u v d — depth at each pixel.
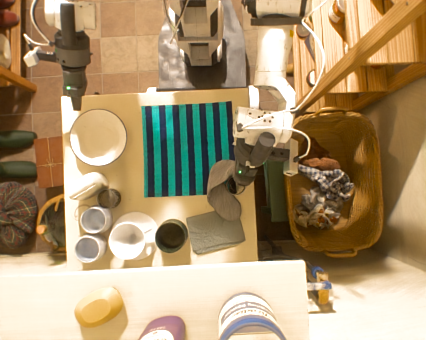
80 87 0.926
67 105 1.082
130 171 1.076
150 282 0.599
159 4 1.958
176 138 1.078
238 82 1.772
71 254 1.067
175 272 0.600
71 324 0.597
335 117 1.309
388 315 0.840
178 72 1.774
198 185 1.073
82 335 0.596
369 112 1.577
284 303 0.598
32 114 1.939
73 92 0.917
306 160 1.430
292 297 0.599
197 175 1.074
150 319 0.597
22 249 1.911
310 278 1.196
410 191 1.271
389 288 1.043
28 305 0.598
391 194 1.414
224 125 1.079
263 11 0.678
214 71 1.774
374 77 1.298
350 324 0.803
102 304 0.568
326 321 0.829
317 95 1.315
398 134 1.336
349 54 0.983
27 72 1.945
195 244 1.060
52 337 0.596
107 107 1.082
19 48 1.798
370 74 1.299
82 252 1.039
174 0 1.063
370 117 1.569
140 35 1.953
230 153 1.077
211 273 0.600
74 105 0.986
